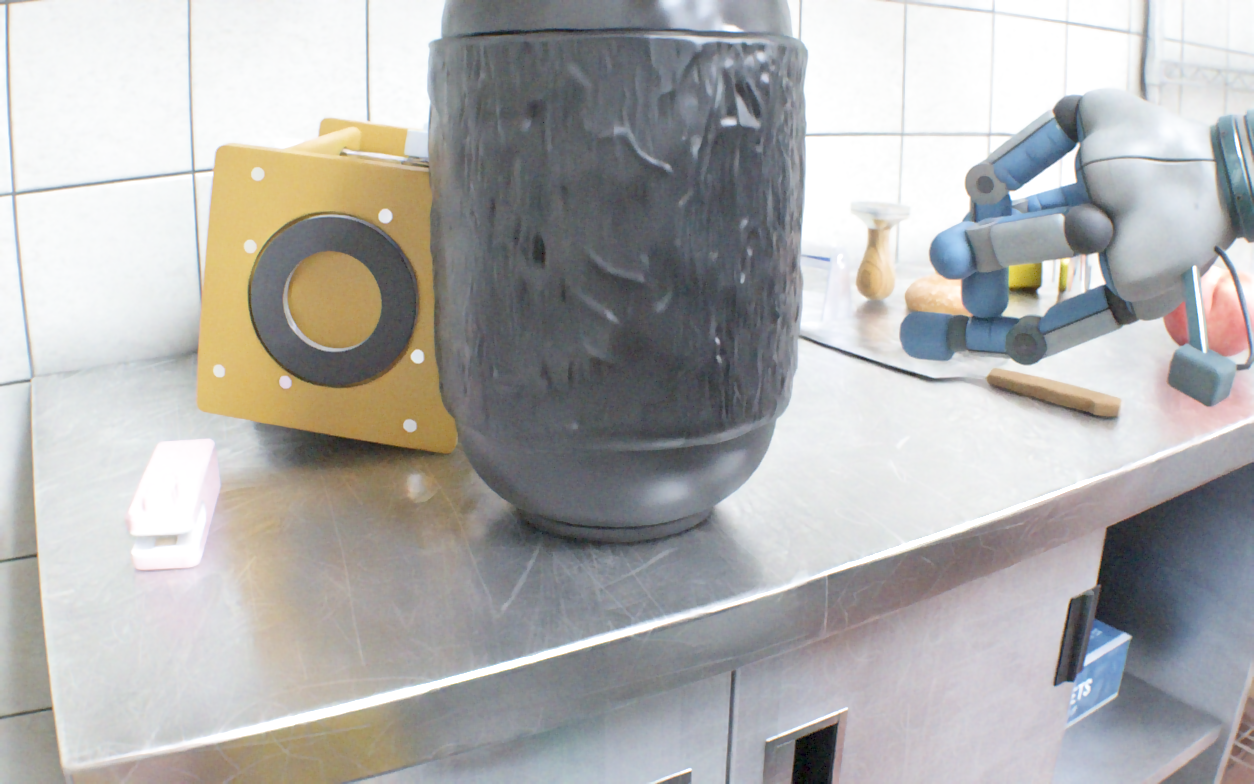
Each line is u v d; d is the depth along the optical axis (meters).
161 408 0.718
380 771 0.403
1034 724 0.697
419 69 0.909
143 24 0.774
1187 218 0.427
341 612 0.458
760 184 0.470
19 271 0.771
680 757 0.521
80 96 0.761
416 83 0.911
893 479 0.614
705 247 0.461
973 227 0.490
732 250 0.468
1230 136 0.422
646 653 0.459
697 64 0.438
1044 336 0.507
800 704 0.558
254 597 0.466
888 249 1.038
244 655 0.418
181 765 0.357
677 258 0.456
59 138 0.761
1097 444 0.667
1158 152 0.429
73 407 0.715
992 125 1.293
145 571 0.483
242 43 0.822
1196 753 0.973
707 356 0.474
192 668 0.405
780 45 0.464
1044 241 0.456
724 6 0.445
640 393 0.470
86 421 0.687
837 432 0.690
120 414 0.703
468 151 0.464
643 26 0.433
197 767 0.361
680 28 0.437
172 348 0.855
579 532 0.532
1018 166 0.488
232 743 0.367
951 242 0.491
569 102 0.436
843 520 0.560
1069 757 0.964
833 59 1.139
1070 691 0.712
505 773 0.467
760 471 0.626
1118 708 1.039
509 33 0.444
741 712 0.535
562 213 0.450
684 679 0.474
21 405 0.793
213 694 0.388
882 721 0.600
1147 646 1.080
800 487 0.603
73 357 0.809
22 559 0.819
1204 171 0.426
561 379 0.470
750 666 0.530
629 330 0.462
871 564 0.520
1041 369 0.832
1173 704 1.036
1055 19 1.315
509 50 0.438
